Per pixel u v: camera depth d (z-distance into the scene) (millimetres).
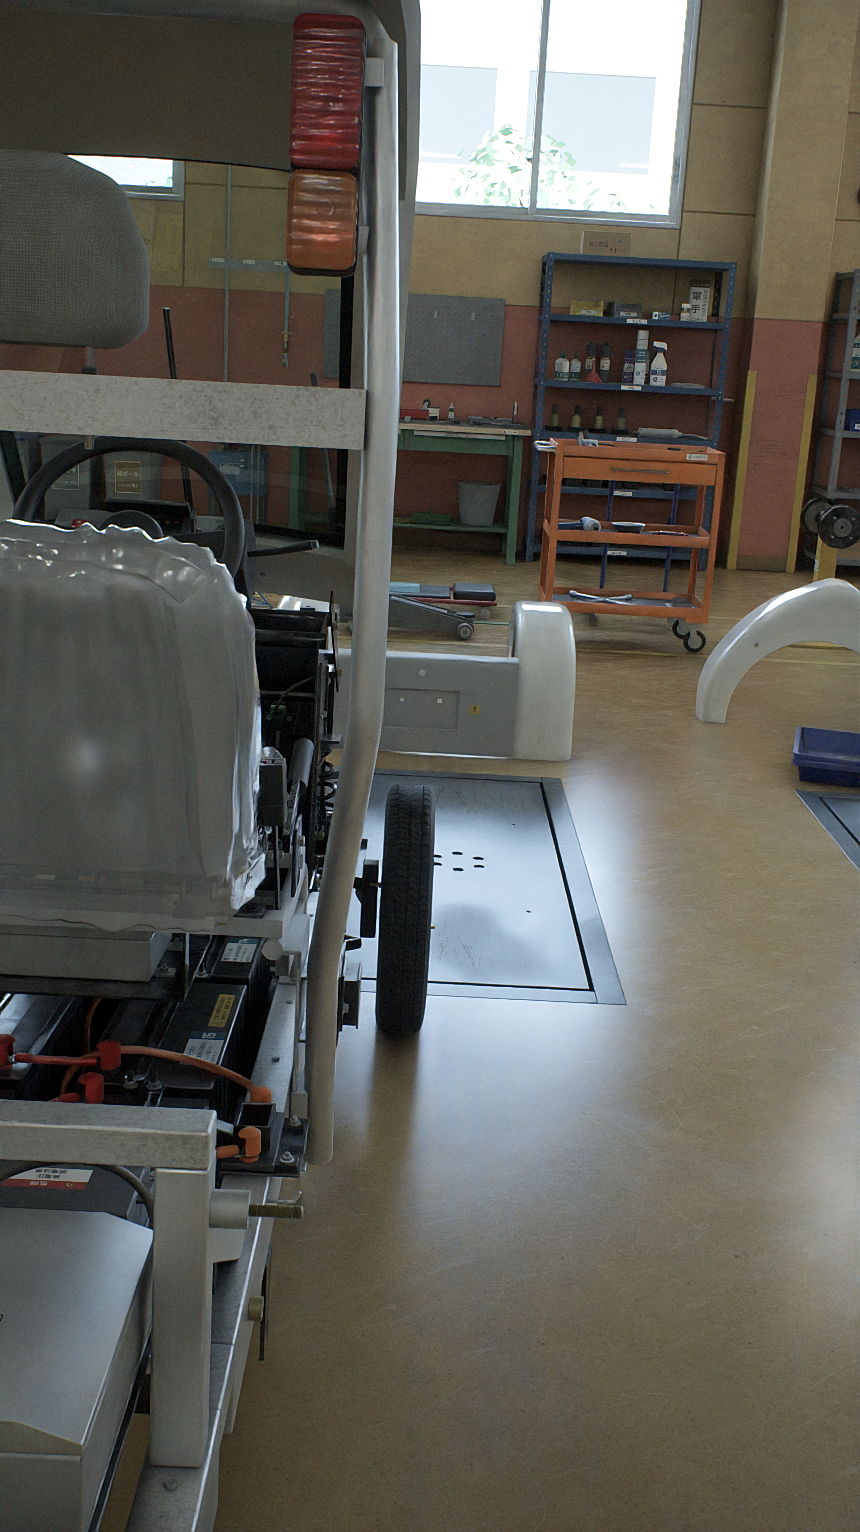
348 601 2784
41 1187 1272
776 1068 2823
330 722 2872
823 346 9324
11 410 1546
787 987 3190
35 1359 991
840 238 9157
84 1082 1743
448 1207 2311
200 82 1891
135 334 1534
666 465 6452
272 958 1786
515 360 9354
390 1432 1829
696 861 3951
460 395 9412
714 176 9066
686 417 9442
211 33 1756
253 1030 2321
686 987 3162
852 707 5818
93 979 1857
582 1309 2083
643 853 3991
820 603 5330
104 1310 1066
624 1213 2321
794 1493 1767
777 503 9287
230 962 2268
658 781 4669
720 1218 2322
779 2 8759
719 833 4193
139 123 2003
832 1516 1735
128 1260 1134
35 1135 1089
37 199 1477
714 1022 3003
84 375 1539
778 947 3404
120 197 1503
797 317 8993
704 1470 1795
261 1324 1611
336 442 1552
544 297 8843
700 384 9388
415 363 9362
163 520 2337
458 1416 1863
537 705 4785
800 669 6479
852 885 3835
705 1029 2970
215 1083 1853
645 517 9610
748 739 5243
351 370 2344
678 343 9323
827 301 9255
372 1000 3017
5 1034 1858
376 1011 2744
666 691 5916
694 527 6930
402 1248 2200
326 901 1718
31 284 1486
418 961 2646
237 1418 1838
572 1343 2011
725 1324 2068
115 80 1902
